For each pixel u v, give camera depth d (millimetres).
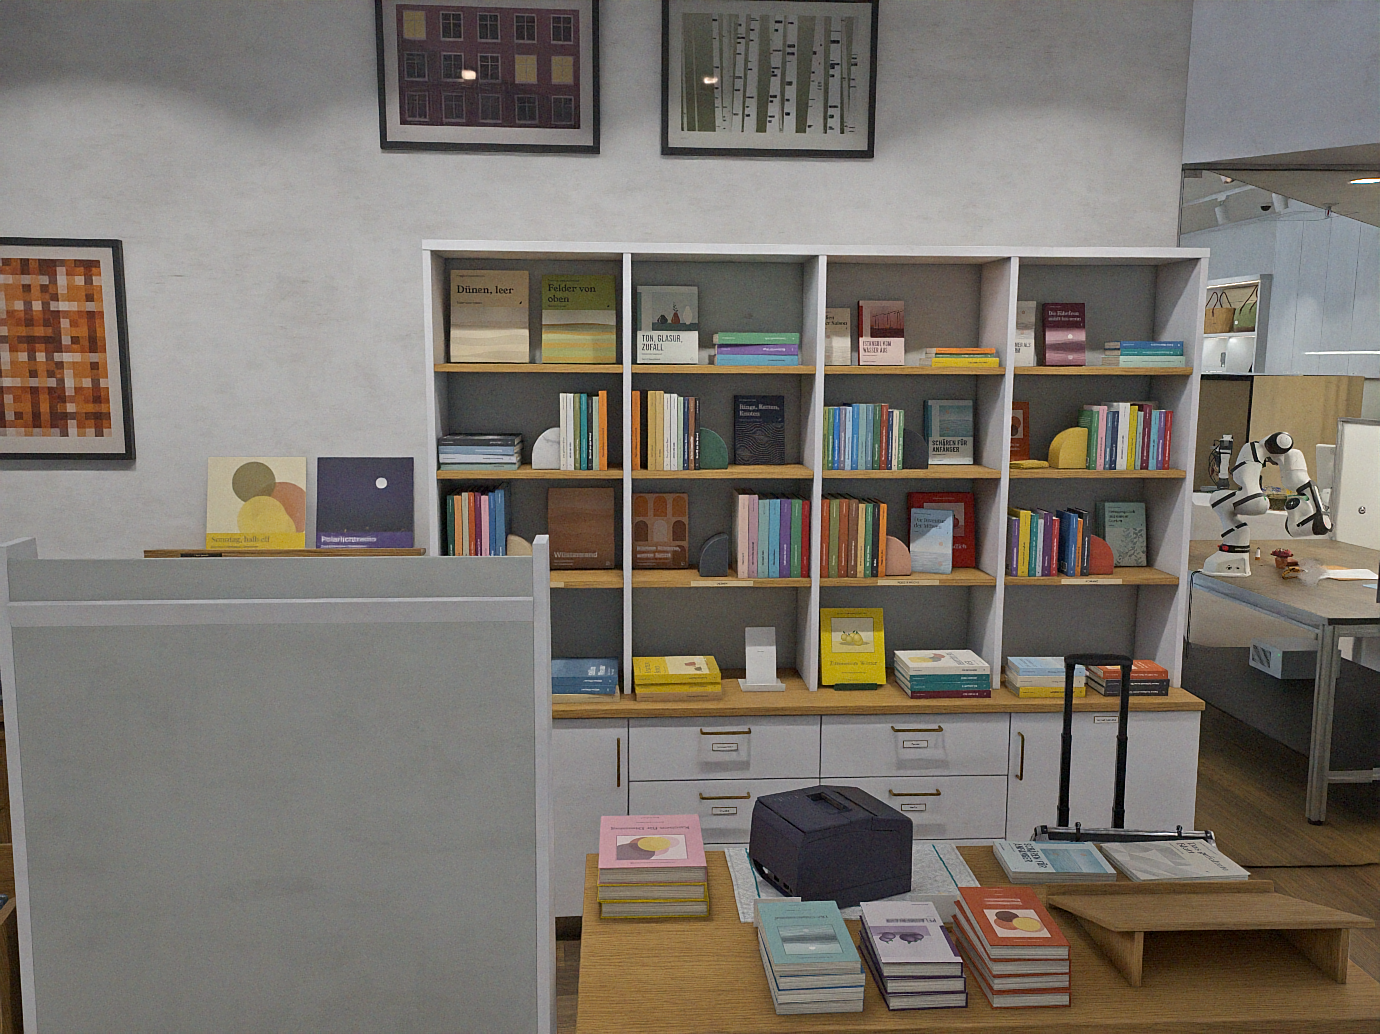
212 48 3599
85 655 1701
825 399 3856
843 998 1897
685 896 2214
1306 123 3600
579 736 3515
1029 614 4004
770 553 3651
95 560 1684
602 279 3726
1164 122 3821
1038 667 3641
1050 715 3605
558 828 3550
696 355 3739
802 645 3833
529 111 3663
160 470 3759
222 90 3617
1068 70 3778
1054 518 3708
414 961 1798
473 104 3649
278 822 1754
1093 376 3905
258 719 1731
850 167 3773
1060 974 1919
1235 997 1964
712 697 3582
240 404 3748
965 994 1919
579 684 3546
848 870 2236
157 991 1777
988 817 3637
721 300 3789
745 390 3834
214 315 3705
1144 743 3638
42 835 1733
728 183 3754
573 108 3670
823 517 3647
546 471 3544
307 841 1761
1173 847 2510
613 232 3751
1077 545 3714
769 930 1992
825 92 3715
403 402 3780
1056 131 3801
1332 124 3556
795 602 3943
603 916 2213
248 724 1731
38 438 3700
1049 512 3716
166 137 3625
